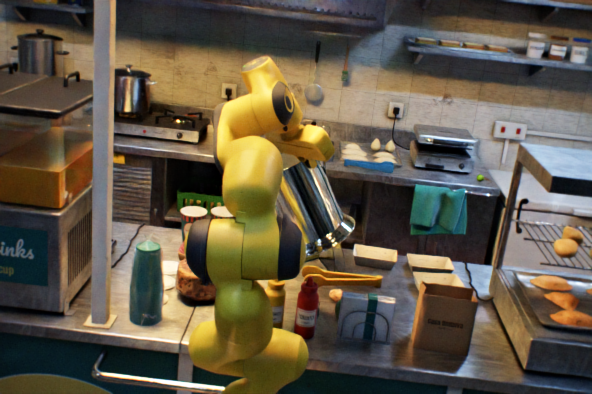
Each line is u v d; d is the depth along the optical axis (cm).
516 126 399.2
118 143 354.1
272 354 140.6
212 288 197.2
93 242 175.1
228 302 120.4
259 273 120.1
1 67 197.3
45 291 182.0
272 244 119.0
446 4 383.7
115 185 361.8
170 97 408.8
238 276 120.7
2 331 180.7
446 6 384.1
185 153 351.0
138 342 179.4
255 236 119.3
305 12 384.2
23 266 180.0
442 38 389.6
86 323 181.9
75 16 382.6
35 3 376.4
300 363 141.7
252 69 151.2
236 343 126.5
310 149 162.5
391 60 394.9
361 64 396.6
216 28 394.8
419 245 362.4
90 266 203.9
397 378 178.5
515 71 393.0
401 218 358.3
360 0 381.8
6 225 176.7
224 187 122.5
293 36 393.8
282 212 174.2
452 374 177.8
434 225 353.4
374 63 396.0
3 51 405.8
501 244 216.6
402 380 178.7
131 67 404.5
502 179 382.8
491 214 354.9
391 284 224.7
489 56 365.8
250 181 119.9
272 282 183.2
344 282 217.9
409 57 393.8
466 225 349.5
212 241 119.3
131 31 398.0
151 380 170.4
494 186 350.7
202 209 238.5
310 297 182.8
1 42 404.2
